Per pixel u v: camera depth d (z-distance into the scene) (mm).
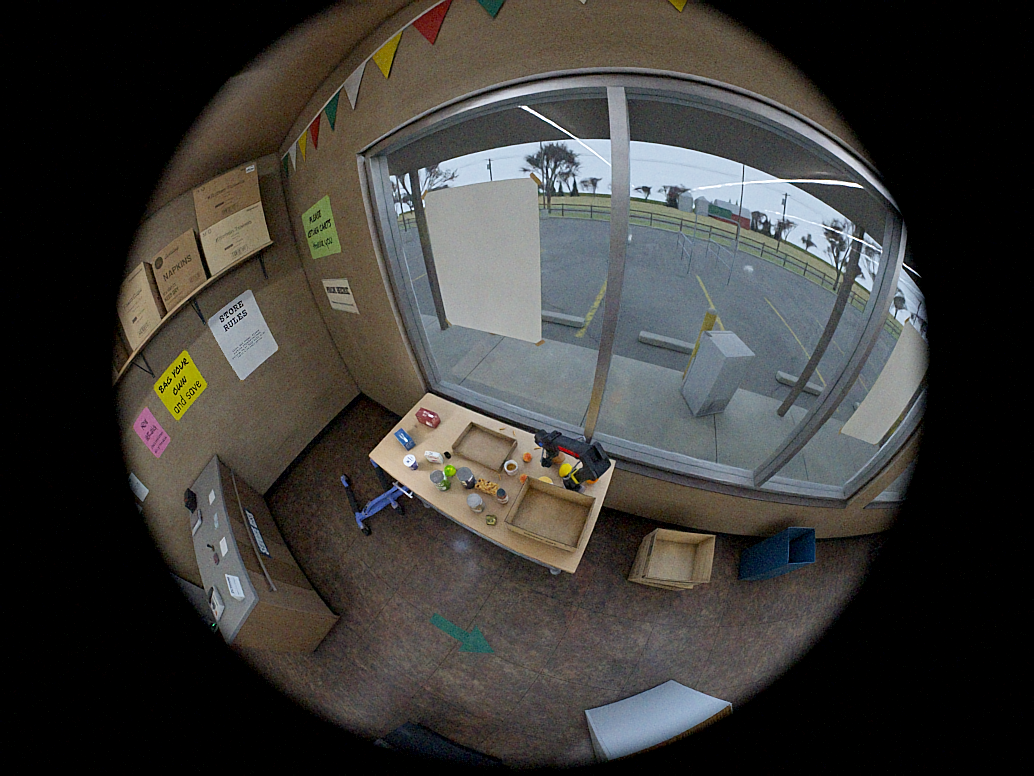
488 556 1480
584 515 970
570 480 1005
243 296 1211
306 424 2124
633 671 593
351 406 2725
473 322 1250
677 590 1039
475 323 1248
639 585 1160
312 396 2176
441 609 1114
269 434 1661
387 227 1086
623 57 241
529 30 238
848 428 423
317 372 2201
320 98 510
